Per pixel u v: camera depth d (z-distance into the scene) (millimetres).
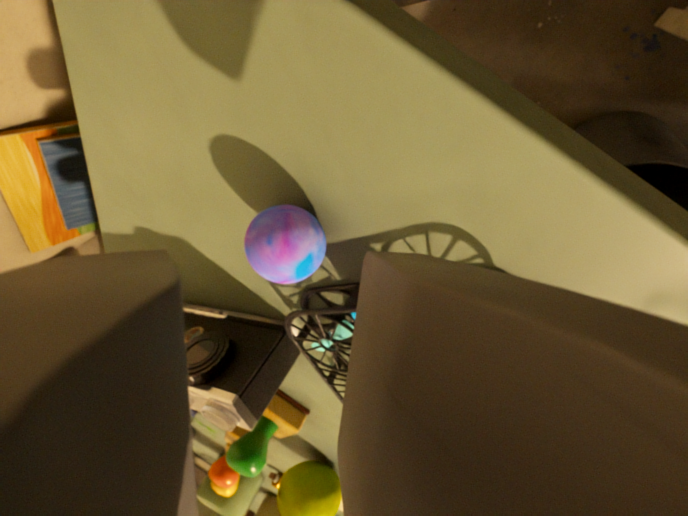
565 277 128
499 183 116
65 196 1097
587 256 119
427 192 128
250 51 121
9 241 1098
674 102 735
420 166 123
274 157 146
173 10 123
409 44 102
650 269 114
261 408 203
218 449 600
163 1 122
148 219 217
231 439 414
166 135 164
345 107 120
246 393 190
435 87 105
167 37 130
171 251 231
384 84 110
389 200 137
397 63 105
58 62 901
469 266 57
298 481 354
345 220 153
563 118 831
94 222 1294
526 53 781
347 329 168
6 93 840
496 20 766
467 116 106
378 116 117
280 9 108
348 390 79
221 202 179
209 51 127
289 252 134
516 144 106
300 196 154
